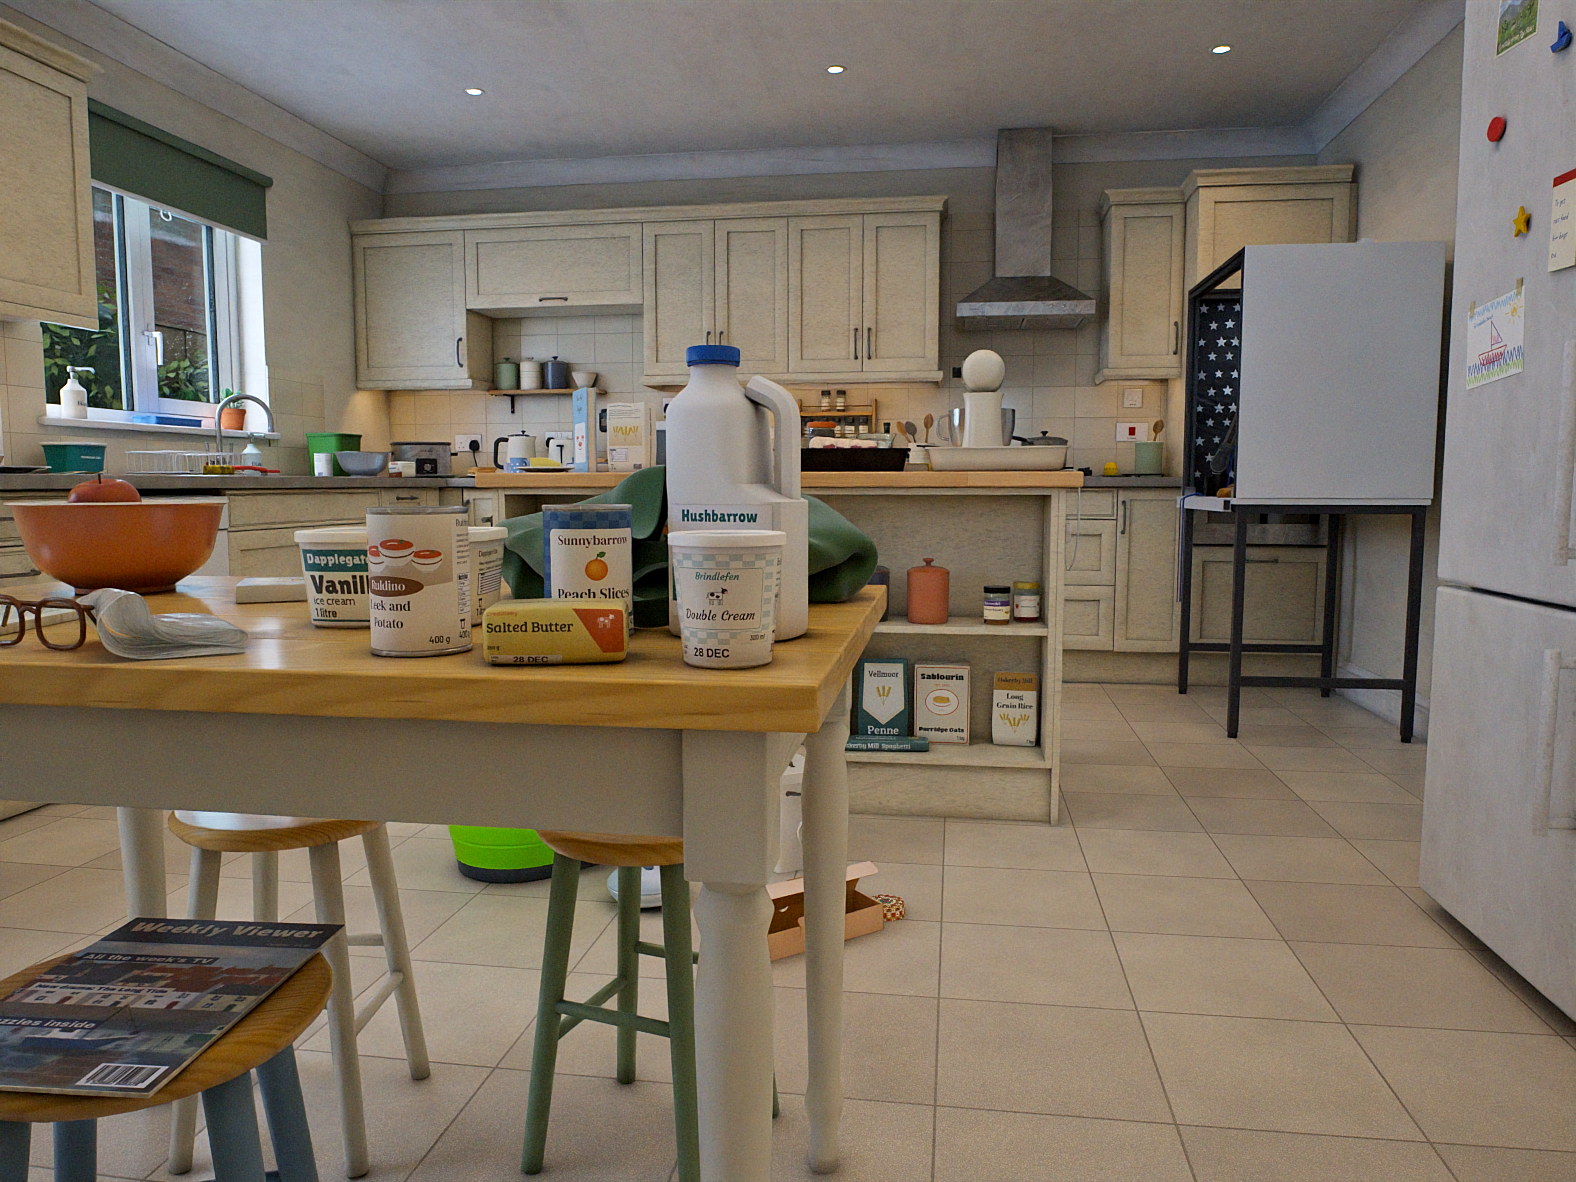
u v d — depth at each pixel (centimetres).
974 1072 161.3
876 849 261.1
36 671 77.2
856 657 95.6
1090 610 473.5
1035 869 247.2
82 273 328.9
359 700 73.5
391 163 542.8
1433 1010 179.2
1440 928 212.6
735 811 74.4
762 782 73.9
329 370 518.1
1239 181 445.6
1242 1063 163.3
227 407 452.1
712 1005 76.4
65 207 322.8
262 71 419.7
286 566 393.5
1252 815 286.9
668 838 128.1
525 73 424.6
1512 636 187.0
